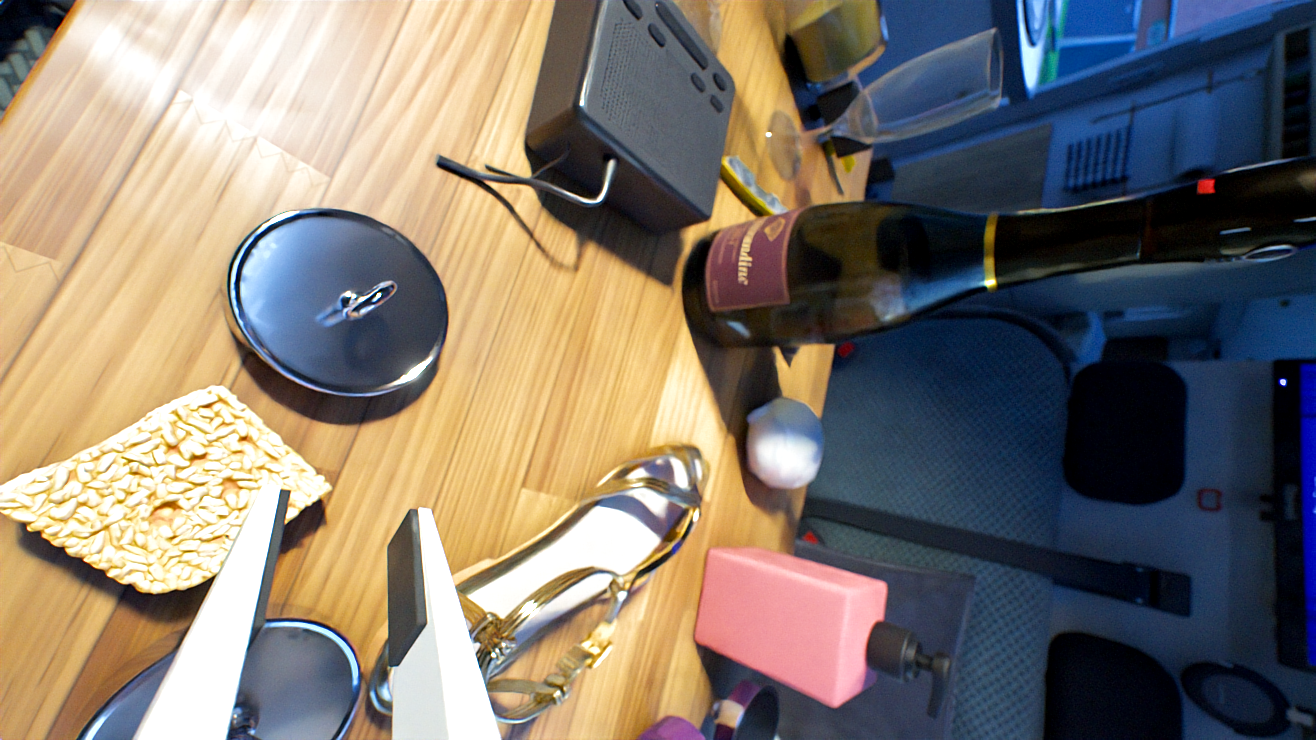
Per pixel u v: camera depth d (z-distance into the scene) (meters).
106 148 0.162
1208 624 0.789
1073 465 0.883
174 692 0.063
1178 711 0.732
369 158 0.214
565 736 0.310
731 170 0.392
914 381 1.062
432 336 0.221
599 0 0.239
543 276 0.281
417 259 0.214
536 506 0.286
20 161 0.151
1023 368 0.953
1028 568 0.852
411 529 0.110
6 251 0.150
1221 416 0.854
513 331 0.269
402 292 0.211
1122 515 0.888
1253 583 0.776
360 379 0.201
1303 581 0.707
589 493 0.300
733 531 0.437
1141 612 0.836
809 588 0.344
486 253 0.255
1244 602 0.775
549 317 0.286
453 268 0.243
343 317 0.195
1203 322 2.715
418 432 0.235
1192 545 0.826
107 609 0.167
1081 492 0.885
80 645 0.164
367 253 0.200
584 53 0.236
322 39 0.201
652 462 0.342
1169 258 0.222
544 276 0.282
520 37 0.263
